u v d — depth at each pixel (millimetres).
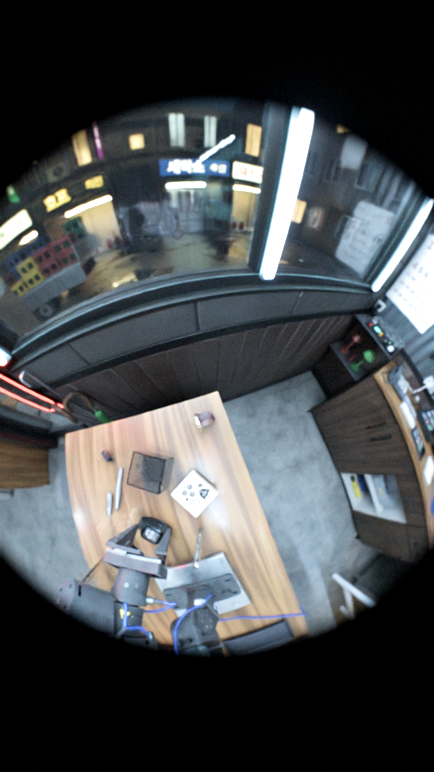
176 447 343
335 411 938
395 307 512
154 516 254
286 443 1168
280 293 417
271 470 1059
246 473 315
